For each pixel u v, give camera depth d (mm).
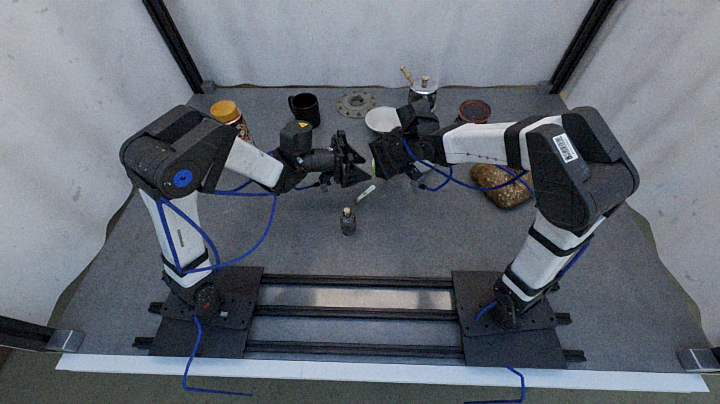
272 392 1266
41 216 630
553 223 357
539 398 1235
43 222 634
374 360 604
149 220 816
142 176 387
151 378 1306
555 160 319
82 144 730
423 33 998
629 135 835
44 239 641
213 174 430
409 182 876
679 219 694
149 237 784
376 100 1105
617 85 874
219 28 1014
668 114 717
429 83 991
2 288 584
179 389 1279
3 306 582
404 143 618
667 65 712
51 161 665
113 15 819
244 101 1123
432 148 528
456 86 1253
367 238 769
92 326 655
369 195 846
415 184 685
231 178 899
